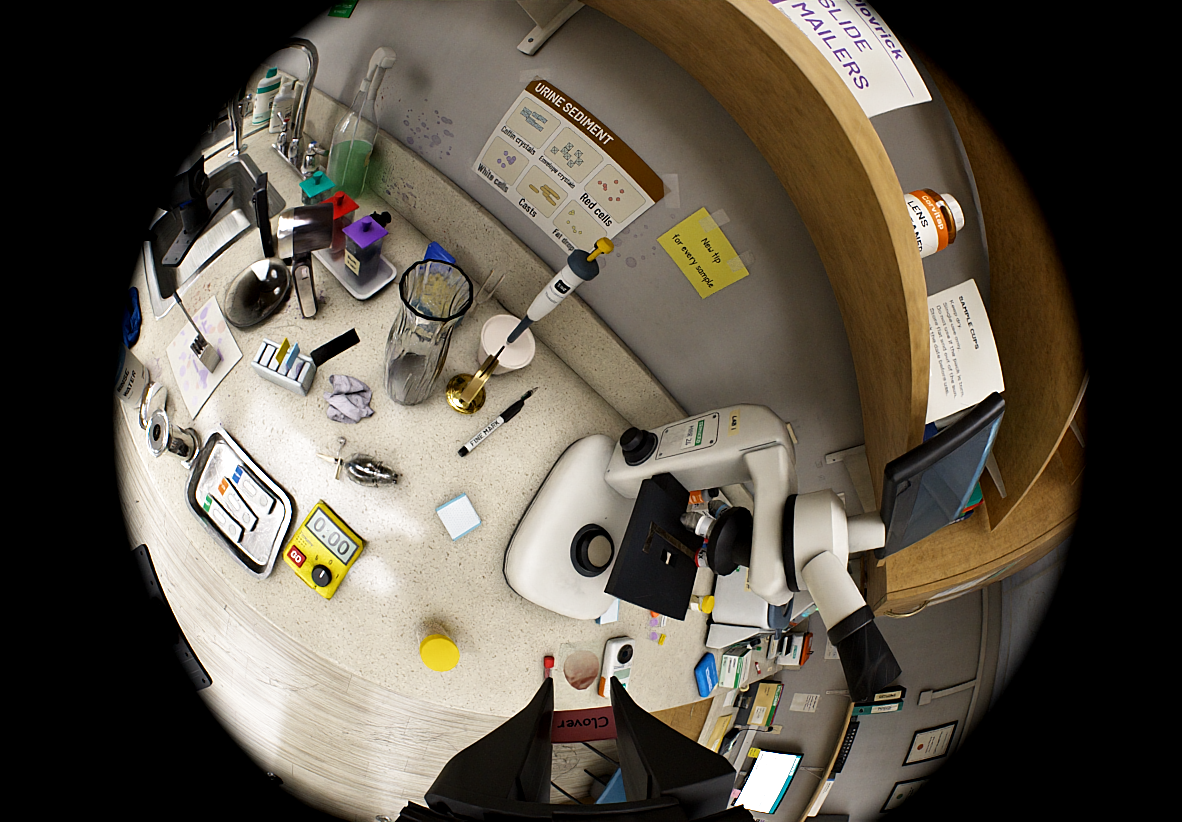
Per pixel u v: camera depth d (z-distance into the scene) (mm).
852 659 74
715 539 228
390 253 332
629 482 408
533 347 415
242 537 108
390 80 128
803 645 925
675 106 178
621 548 256
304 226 120
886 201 54
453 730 615
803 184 139
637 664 438
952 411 124
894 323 108
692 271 344
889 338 127
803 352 368
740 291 342
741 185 232
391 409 304
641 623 481
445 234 375
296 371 187
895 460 106
